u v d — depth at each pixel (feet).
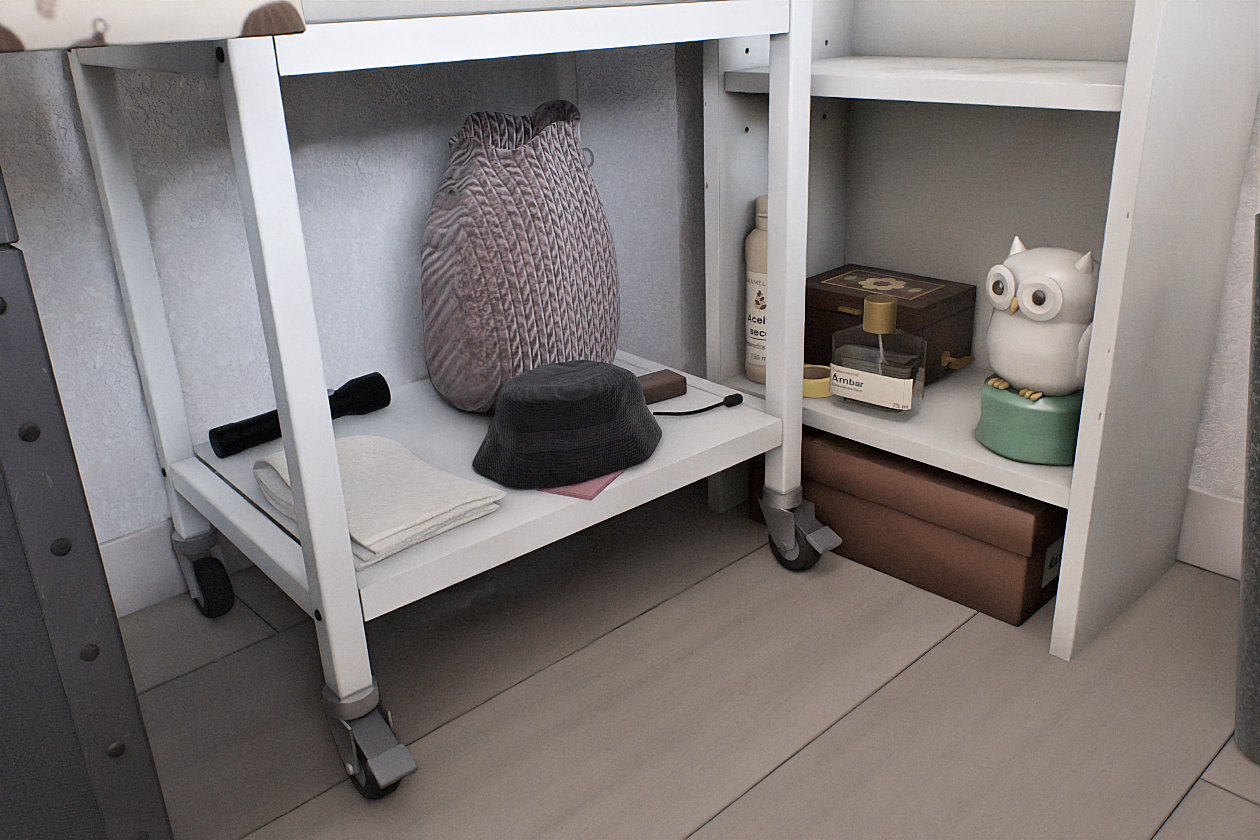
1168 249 2.300
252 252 1.812
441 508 2.276
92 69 2.353
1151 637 2.606
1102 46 2.647
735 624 2.729
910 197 3.171
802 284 2.705
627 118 3.266
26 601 1.229
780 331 2.730
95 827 1.358
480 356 2.754
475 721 2.406
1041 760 2.216
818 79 2.603
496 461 2.513
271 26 1.233
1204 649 2.552
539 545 2.361
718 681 2.509
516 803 2.158
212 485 2.560
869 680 2.490
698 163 3.227
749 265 2.996
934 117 3.039
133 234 2.499
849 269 3.290
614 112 3.301
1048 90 2.196
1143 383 2.399
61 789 1.314
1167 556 2.851
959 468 2.606
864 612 2.757
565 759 2.276
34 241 2.513
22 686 1.250
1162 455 2.615
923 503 2.745
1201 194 2.354
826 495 2.999
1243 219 2.586
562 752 2.297
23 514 1.199
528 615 2.806
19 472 1.185
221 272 2.843
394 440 2.776
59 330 2.600
